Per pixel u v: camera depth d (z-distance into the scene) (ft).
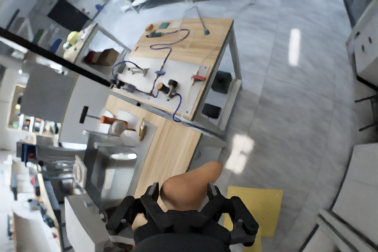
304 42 3.620
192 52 1.872
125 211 0.351
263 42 4.186
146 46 2.307
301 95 3.465
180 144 1.728
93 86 3.437
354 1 2.136
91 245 1.076
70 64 3.417
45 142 7.768
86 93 3.296
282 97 3.677
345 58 2.916
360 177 1.702
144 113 2.045
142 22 7.242
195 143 1.660
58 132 2.783
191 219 0.325
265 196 3.295
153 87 1.941
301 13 3.768
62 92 2.604
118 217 0.315
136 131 2.013
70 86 2.778
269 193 3.275
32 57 2.145
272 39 4.081
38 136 7.013
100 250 1.146
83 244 1.157
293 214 2.894
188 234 0.214
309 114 3.292
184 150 1.693
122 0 10.923
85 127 3.572
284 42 3.902
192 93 1.709
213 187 0.567
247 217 0.353
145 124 1.970
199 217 0.335
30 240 1.807
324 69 3.249
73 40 4.069
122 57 5.554
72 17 11.195
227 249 0.211
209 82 1.863
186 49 1.926
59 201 5.008
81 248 1.178
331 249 1.696
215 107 3.381
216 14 5.193
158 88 1.566
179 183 0.575
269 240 2.929
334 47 3.127
